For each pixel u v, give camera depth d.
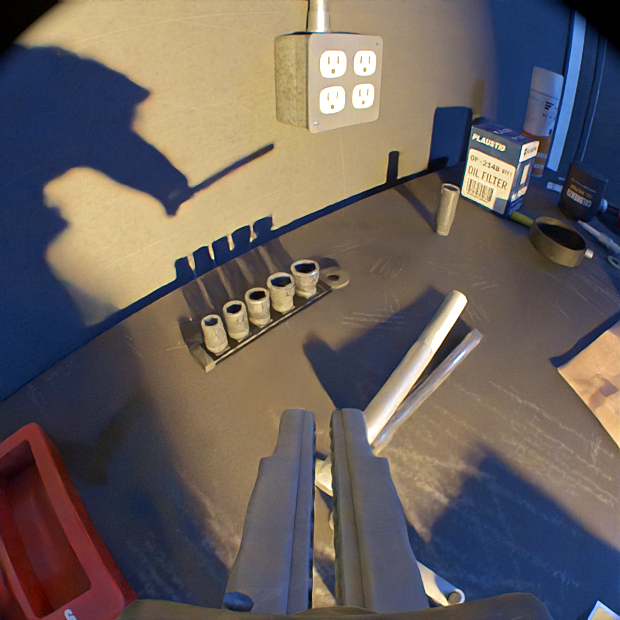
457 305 0.165
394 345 0.314
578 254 0.365
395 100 0.442
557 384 0.283
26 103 0.170
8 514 0.185
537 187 0.584
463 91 0.533
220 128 0.310
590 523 0.195
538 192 0.566
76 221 0.264
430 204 0.490
